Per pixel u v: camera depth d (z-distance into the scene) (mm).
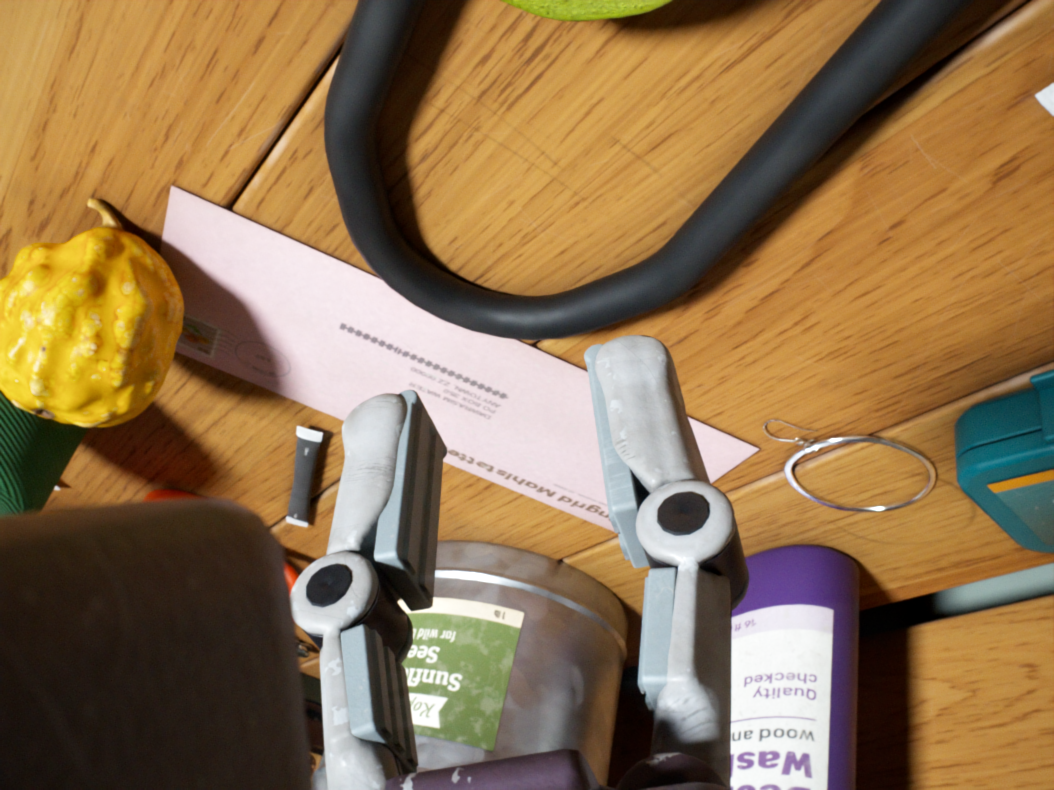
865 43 227
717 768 108
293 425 457
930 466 373
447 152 300
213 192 338
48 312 327
